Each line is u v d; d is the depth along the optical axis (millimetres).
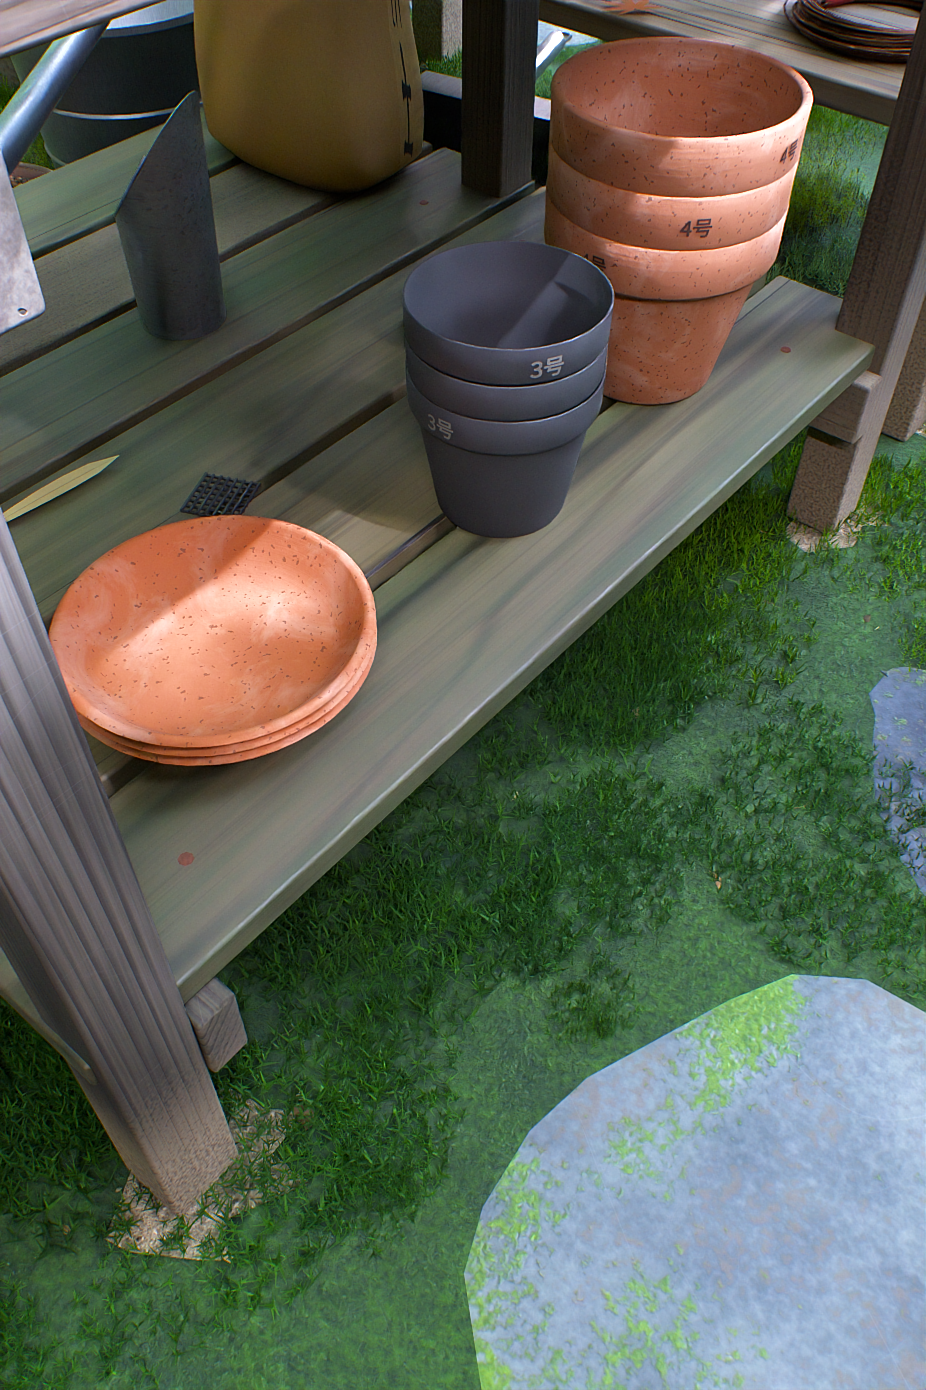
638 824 623
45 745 286
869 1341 463
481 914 583
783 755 652
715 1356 459
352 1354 460
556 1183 502
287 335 696
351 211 783
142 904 354
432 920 583
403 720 491
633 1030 549
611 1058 540
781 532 779
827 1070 536
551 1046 544
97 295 712
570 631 531
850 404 690
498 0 707
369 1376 455
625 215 541
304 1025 544
